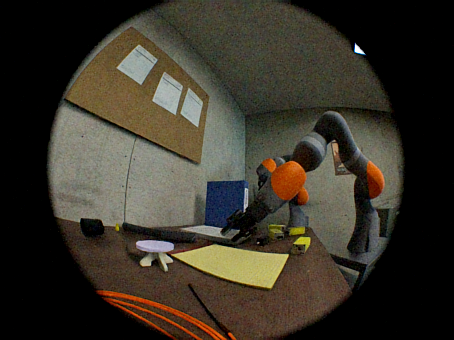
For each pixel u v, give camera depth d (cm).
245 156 223.9
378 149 117.3
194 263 29.1
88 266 10.3
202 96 118.9
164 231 48.1
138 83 58.5
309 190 168.9
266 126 219.5
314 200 162.3
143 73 60.0
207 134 130.3
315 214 156.8
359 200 49.0
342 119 44.9
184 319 8.9
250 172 214.1
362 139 137.4
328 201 152.0
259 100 197.9
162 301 11.9
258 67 134.8
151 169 74.3
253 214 45.9
